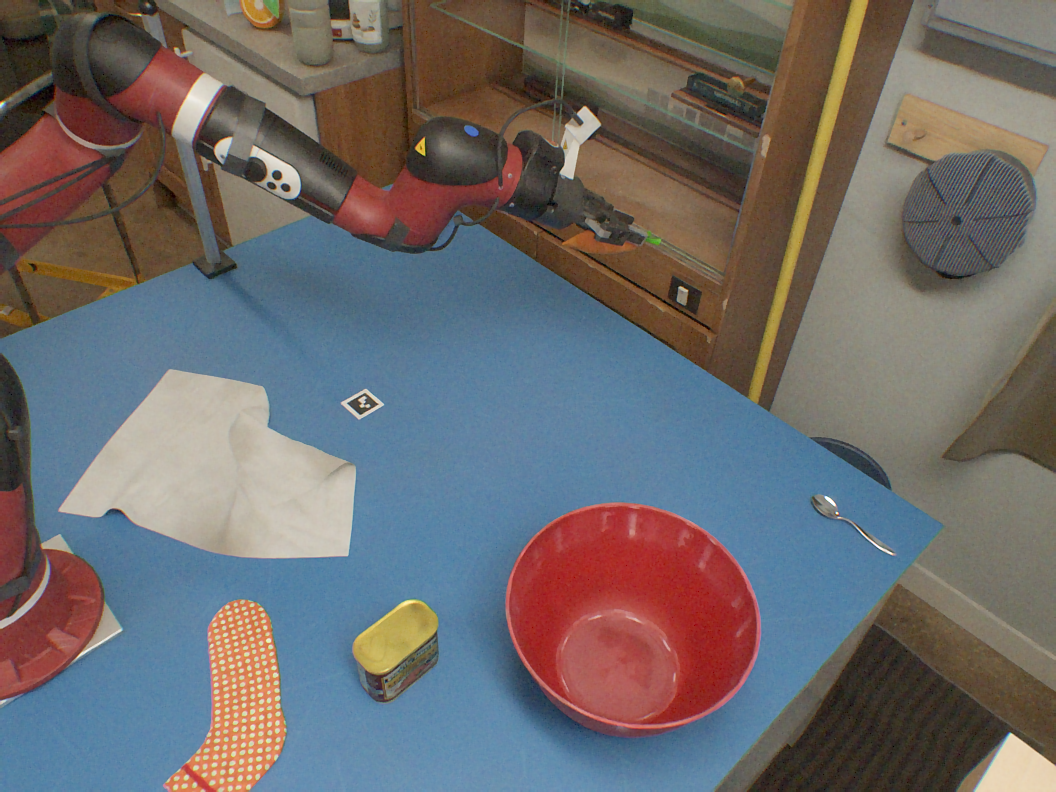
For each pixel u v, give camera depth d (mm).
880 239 1637
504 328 1501
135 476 1201
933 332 1647
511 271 1629
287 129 1025
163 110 975
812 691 1548
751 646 907
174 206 3058
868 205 1622
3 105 1736
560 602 1054
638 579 1074
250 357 1414
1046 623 1770
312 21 1763
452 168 990
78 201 1080
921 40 1412
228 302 1519
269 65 1857
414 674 989
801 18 1162
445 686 1006
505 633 1061
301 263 1616
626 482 1252
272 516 1175
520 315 1530
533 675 862
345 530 1163
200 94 979
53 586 994
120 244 2870
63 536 1136
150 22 1269
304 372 1394
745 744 971
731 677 918
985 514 1755
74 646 1000
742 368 1755
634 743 966
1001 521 1734
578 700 995
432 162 986
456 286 1585
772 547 1177
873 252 1661
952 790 1652
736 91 1253
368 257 1641
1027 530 1700
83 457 1239
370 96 1937
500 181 1017
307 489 1211
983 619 1872
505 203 1050
